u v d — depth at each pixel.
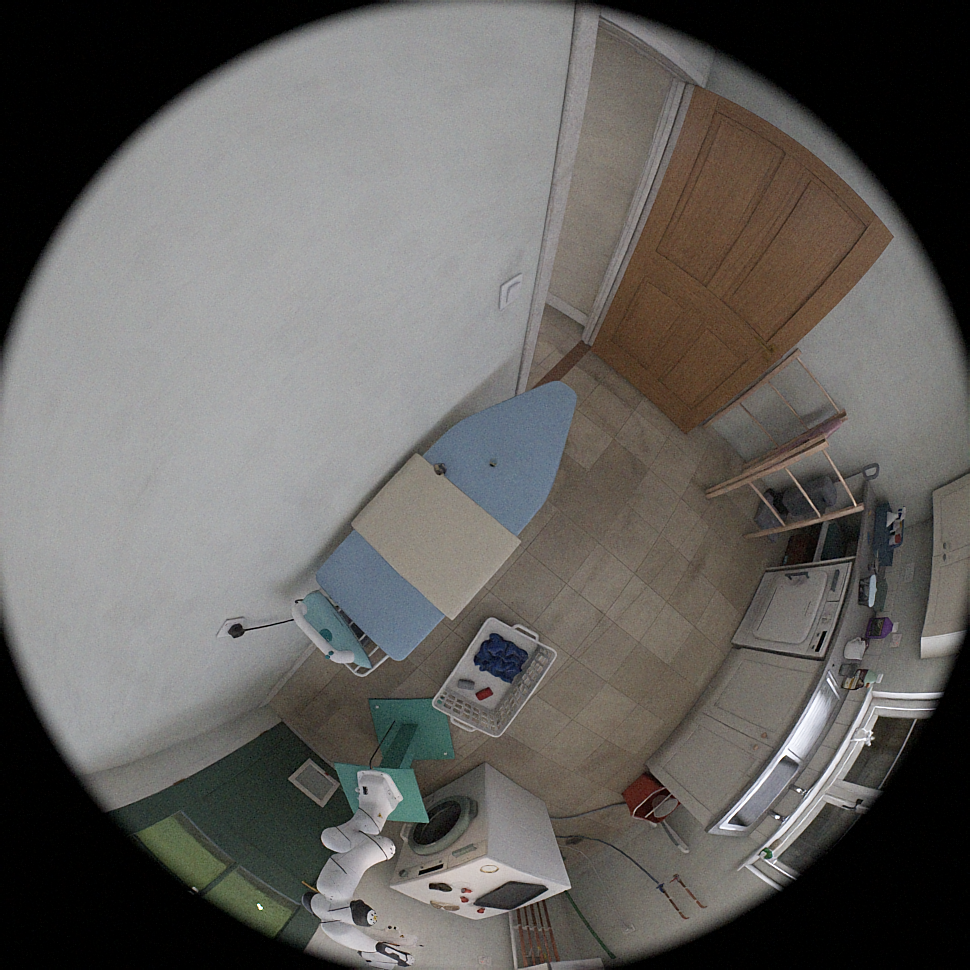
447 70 0.120
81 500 0.155
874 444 0.789
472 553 0.866
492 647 1.526
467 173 0.334
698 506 1.808
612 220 1.258
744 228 0.654
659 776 1.105
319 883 0.215
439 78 0.132
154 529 0.310
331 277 0.342
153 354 0.190
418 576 0.847
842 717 0.507
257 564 0.641
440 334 0.663
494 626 1.624
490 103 0.208
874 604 0.692
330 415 0.561
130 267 0.096
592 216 1.315
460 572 0.853
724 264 0.881
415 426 0.892
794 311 0.746
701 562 1.712
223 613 0.604
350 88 0.098
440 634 1.612
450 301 0.597
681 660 1.549
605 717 1.469
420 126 0.206
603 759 1.381
